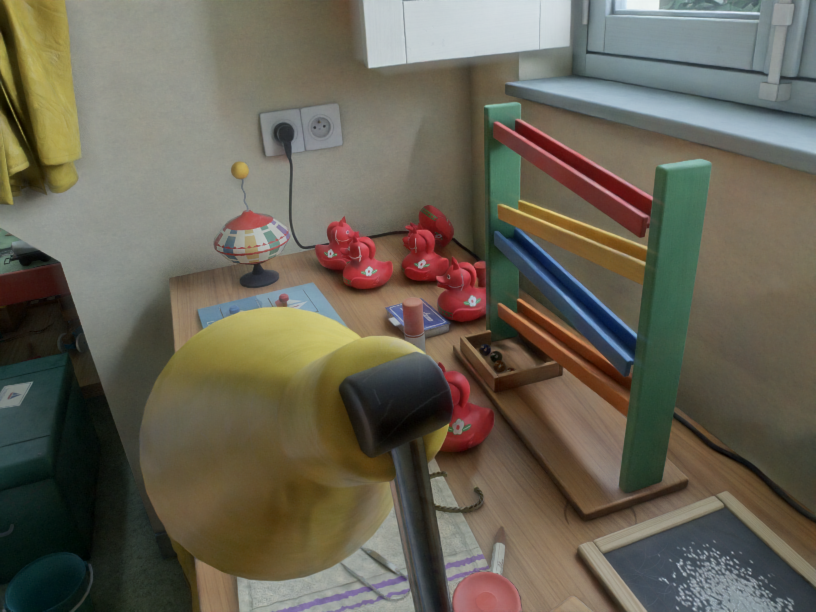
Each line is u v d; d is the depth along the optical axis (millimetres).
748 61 775
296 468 199
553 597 512
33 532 1389
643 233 504
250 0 1072
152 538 1533
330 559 280
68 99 977
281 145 1184
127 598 1374
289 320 281
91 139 1069
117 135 1082
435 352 873
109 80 1042
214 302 1063
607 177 579
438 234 1179
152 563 1462
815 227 622
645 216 497
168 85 1079
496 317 848
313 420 165
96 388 1896
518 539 569
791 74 709
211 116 1126
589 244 580
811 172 582
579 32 1081
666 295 502
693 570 516
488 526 586
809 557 524
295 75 1150
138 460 1352
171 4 1030
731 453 641
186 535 265
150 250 1183
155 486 267
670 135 748
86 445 1701
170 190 1152
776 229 668
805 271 644
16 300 1682
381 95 1224
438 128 1294
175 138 1119
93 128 1063
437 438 171
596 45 1047
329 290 1077
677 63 900
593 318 640
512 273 826
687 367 851
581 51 1088
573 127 979
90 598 1297
